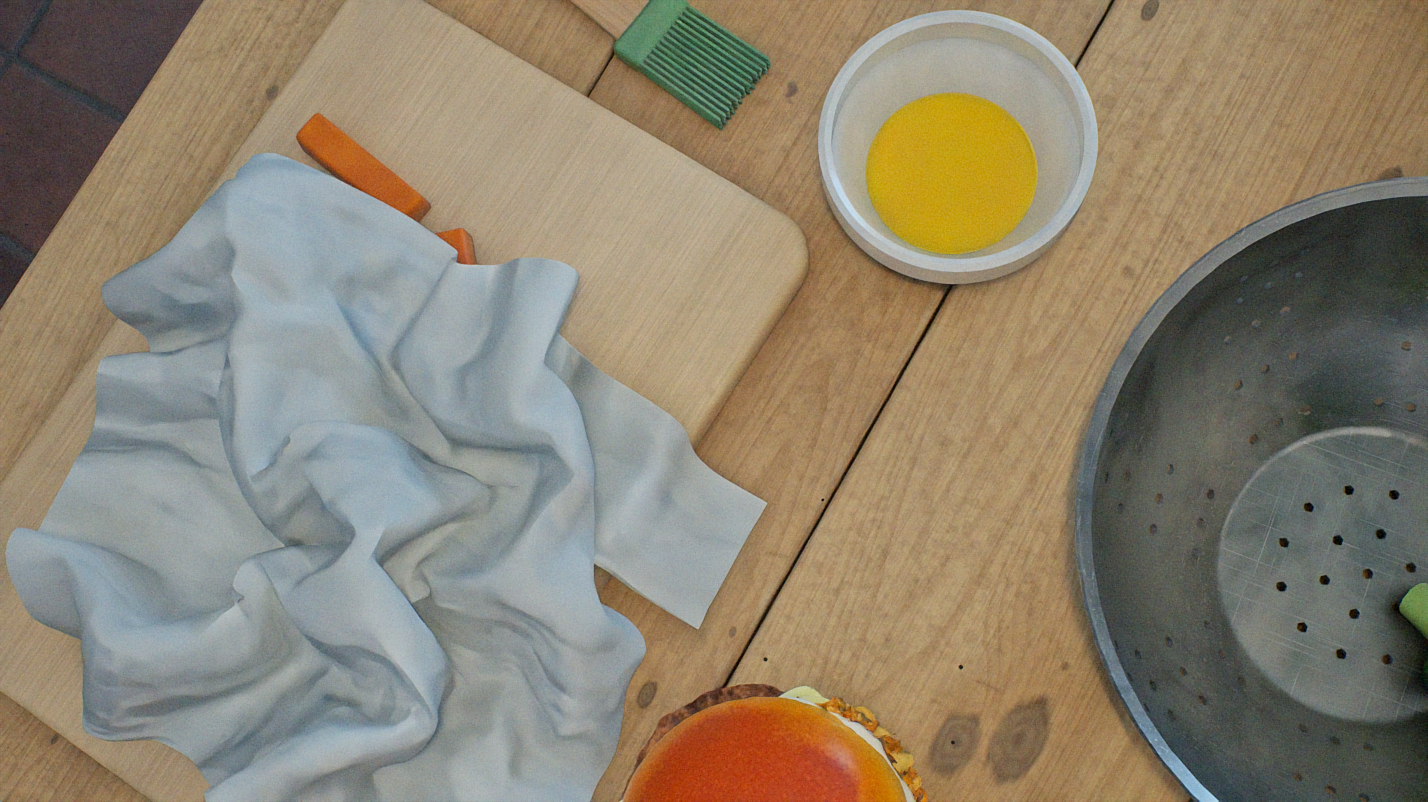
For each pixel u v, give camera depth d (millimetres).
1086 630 694
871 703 696
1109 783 681
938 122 721
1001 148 716
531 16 773
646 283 719
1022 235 695
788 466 719
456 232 716
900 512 711
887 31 689
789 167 747
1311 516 675
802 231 721
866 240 673
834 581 708
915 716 693
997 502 708
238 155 748
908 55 706
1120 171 734
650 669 707
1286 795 624
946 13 689
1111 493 638
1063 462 709
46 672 707
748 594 710
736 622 708
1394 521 672
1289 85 735
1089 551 580
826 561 710
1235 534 676
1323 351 666
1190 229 725
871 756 611
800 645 703
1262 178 727
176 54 785
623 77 763
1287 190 725
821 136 683
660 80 751
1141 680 625
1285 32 740
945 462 714
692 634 708
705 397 706
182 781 692
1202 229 725
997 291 727
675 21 756
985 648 696
